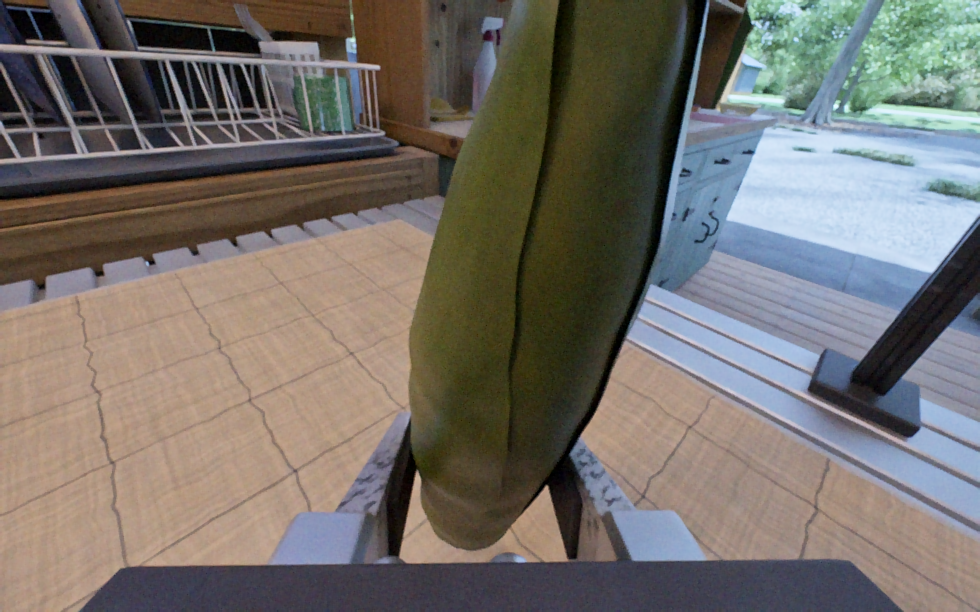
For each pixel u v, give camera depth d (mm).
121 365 265
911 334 255
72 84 760
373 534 59
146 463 205
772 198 4051
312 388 258
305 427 231
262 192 504
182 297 340
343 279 385
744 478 221
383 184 628
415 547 178
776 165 5740
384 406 249
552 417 50
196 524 181
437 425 60
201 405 240
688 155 1297
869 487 221
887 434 258
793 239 2995
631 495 207
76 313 311
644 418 253
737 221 3291
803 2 43282
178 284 357
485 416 51
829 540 194
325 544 54
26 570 161
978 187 4655
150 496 191
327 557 52
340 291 365
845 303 2151
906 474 232
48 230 381
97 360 268
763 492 214
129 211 419
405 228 511
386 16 824
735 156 1740
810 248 2851
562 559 178
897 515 208
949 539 198
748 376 300
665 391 276
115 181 421
